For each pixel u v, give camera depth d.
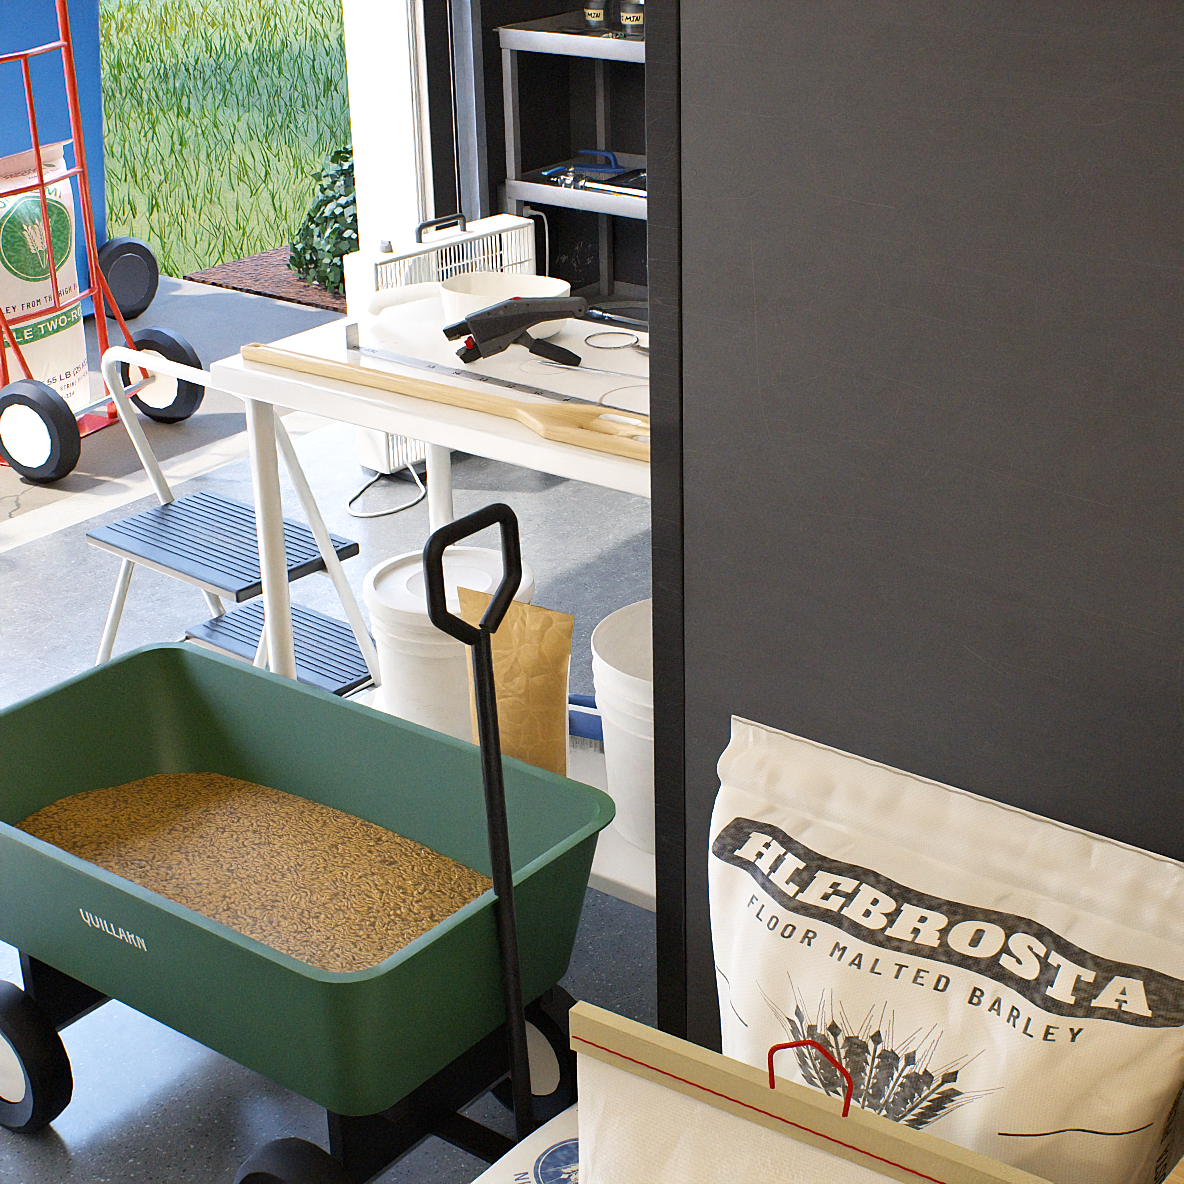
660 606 2.154
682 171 1.956
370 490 4.808
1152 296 1.705
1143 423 1.748
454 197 5.469
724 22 1.873
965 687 1.951
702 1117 1.579
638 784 2.746
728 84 1.892
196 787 2.840
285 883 2.567
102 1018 2.915
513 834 2.557
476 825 2.593
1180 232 1.672
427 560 2.073
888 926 1.739
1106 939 1.679
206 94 9.722
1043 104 1.709
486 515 2.124
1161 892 1.677
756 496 2.030
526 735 2.850
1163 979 1.635
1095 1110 1.635
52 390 4.800
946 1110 1.664
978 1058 1.655
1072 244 1.734
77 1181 2.596
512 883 2.271
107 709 2.830
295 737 2.768
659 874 2.287
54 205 5.014
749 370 1.984
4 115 5.699
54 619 4.180
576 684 3.850
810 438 1.966
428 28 5.244
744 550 2.062
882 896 1.764
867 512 1.954
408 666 3.006
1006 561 1.877
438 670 2.992
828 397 1.938
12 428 4.845
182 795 2.820
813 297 1.911
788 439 1.983
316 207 6.342
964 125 1.759
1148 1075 1.623
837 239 1.875
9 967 3.038
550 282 2.948
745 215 1.928
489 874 2.594
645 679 2.922
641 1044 1.591
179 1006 2.382
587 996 2.935
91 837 2.682
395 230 5.474
